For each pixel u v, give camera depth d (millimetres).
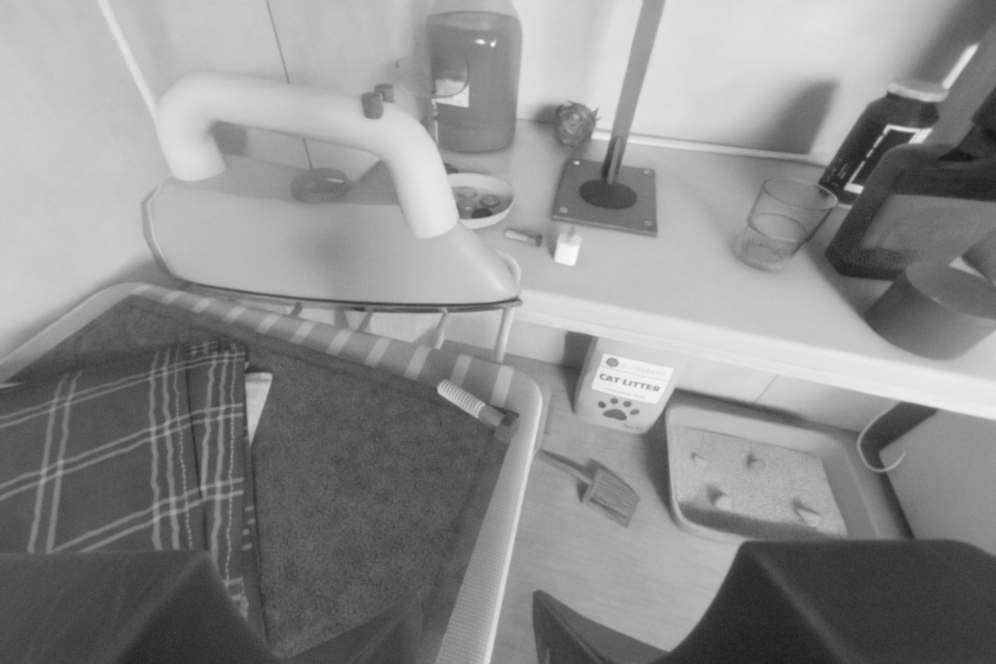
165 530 180
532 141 815
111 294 308
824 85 733
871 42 681
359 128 248
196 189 299
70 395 227
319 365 261
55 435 210
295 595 176
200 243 303
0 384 239
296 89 254
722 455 1153
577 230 599
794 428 1150
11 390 232
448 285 310
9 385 240
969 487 920
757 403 1296
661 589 962
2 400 225
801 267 552
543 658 109
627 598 947
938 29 650
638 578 976
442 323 319
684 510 1047
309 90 253
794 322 479
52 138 291
